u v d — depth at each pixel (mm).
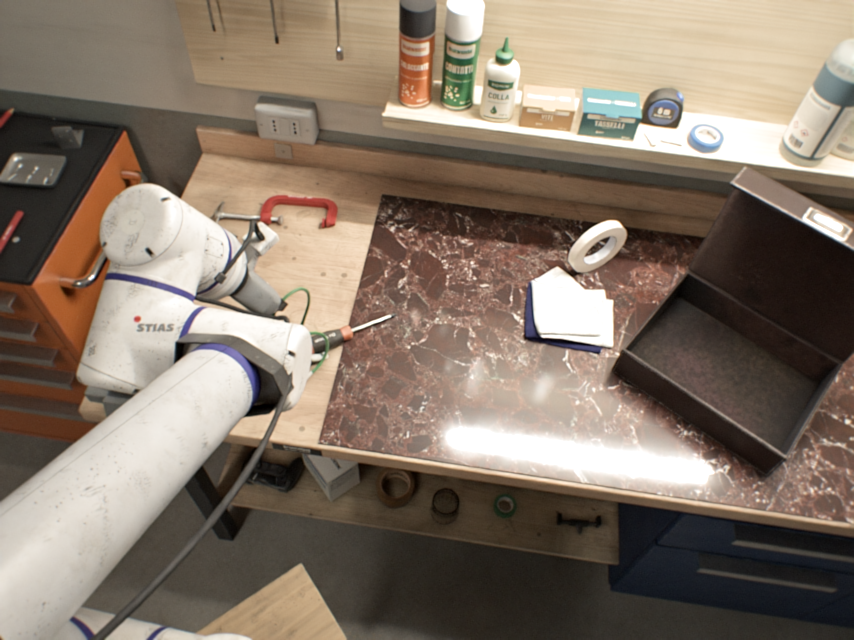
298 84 1429
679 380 1331
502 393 1305
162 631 836
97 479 488
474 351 1356
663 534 1514
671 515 1474
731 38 1217
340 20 1297
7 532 421
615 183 1544
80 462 497
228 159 1636
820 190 1500
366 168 1611
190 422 598
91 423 1874
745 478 1228
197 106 1558
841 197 1506
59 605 421
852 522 1189
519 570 2003
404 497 1857
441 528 1864
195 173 1605
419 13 1162
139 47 1451
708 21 1198
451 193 1602
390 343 1358
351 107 1500
